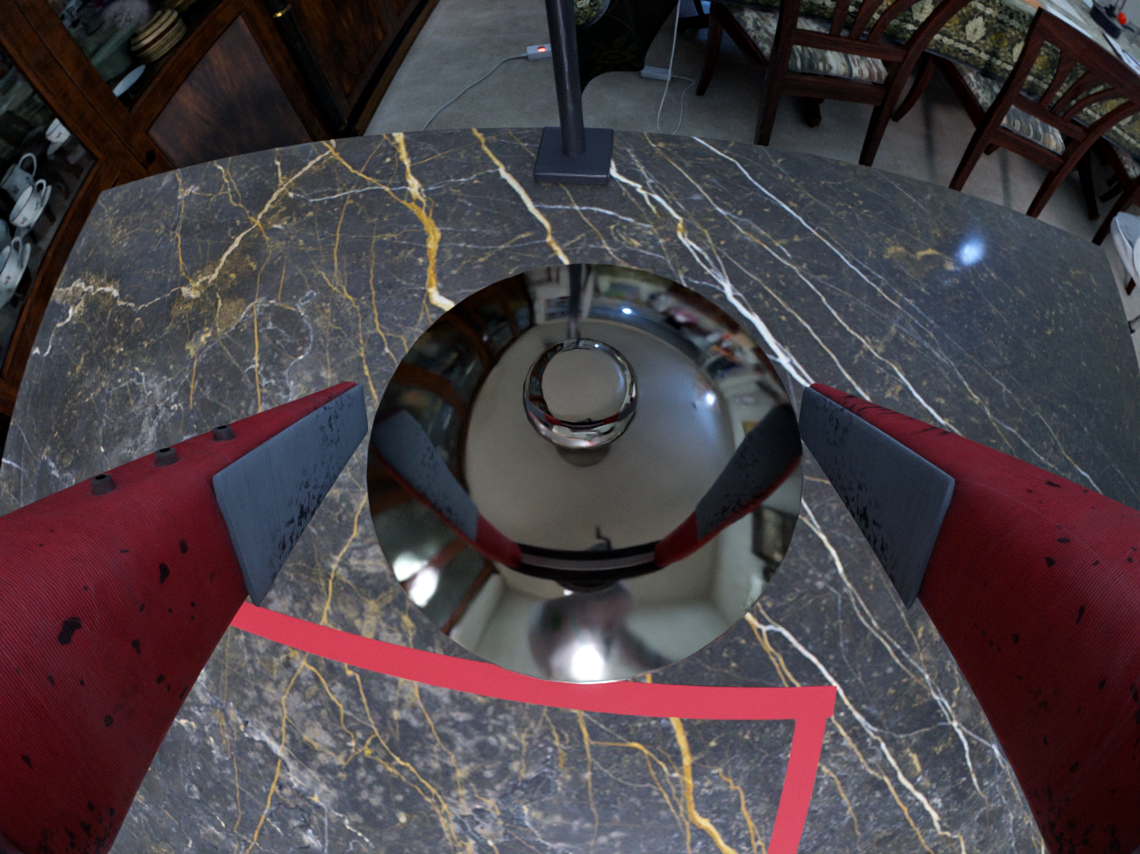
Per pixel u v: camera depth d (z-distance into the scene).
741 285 0.379
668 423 0.090
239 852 0.261
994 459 0.056
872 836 0.244
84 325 0.432
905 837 0.239
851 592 0.305
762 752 0.278
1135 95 0.544
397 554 0.095
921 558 0.058
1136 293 1.263
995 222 0.388
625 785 0.279
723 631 0.089
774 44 0.965
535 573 0.085
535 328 0.099
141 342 0.412
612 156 0.426
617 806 0.274
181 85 0.811
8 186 0.621
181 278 0.430
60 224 0.611
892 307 0.366
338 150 0.460
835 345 0.359
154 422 0.382
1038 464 0.315
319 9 1.204
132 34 0.763
